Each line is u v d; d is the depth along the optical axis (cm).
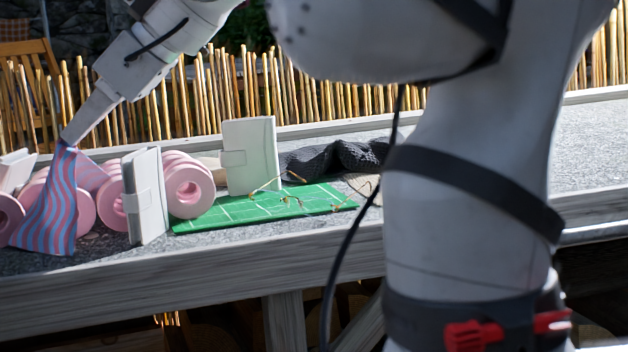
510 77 60.7
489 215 59.0
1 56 413.1
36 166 164.2
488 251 59.4
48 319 106.9
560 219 62.4
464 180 58.8
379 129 179.6
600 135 158.4
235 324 170.5
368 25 52.8
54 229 114.9
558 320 61.5
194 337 153.0
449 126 62.4
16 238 116.8
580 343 139.7
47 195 116.2
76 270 106.9
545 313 60.8
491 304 59.7
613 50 208.4
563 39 60.5
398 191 61.2
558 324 60.1
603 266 149.9
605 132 160.5
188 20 107.4
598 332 140.3
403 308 62.1
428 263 60.5
